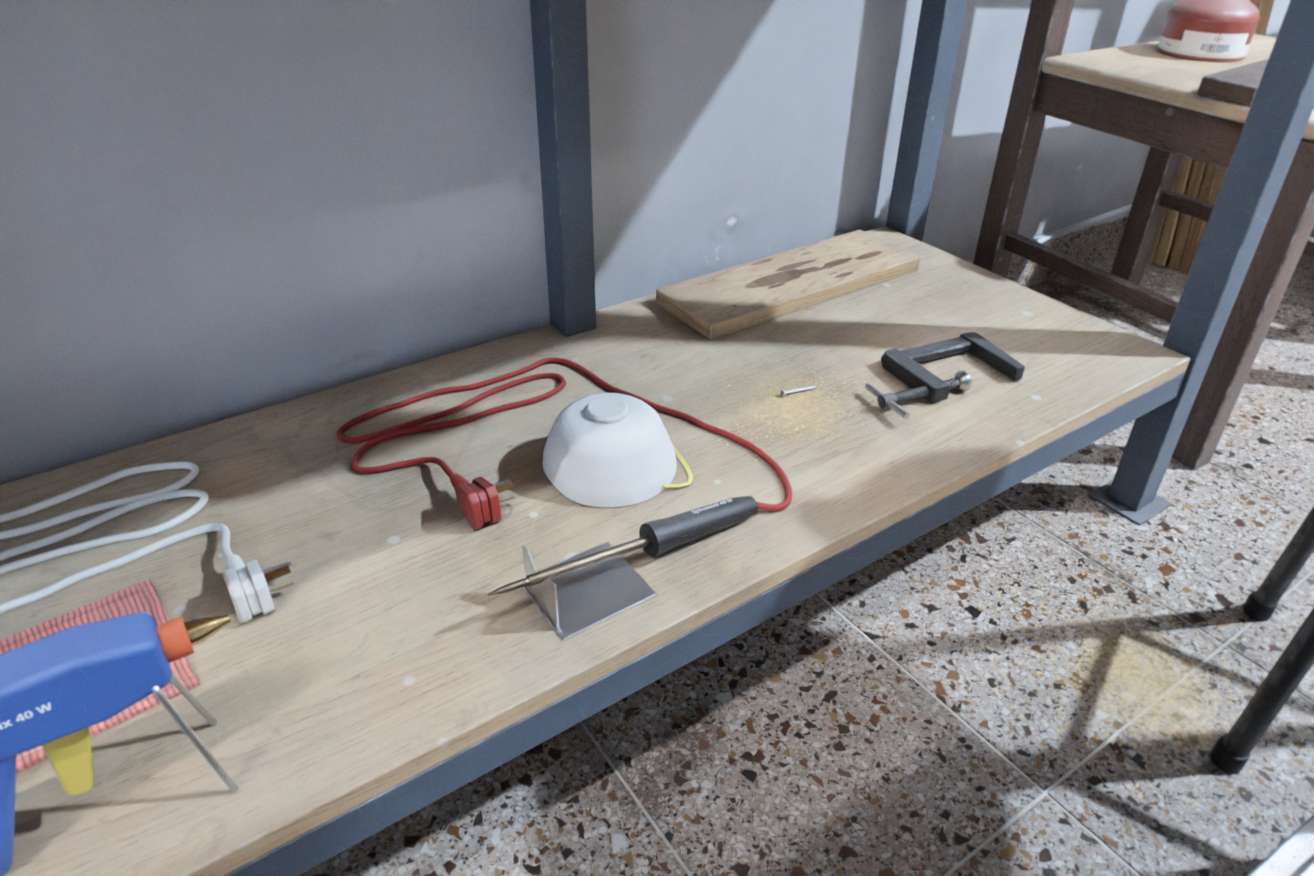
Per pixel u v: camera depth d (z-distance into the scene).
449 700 0.583
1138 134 1.119
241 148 0.781
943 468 0.800
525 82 0.903
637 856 0.725
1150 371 0.947
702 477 0.785
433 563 0.691
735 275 1.091
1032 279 1.623
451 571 0.684
